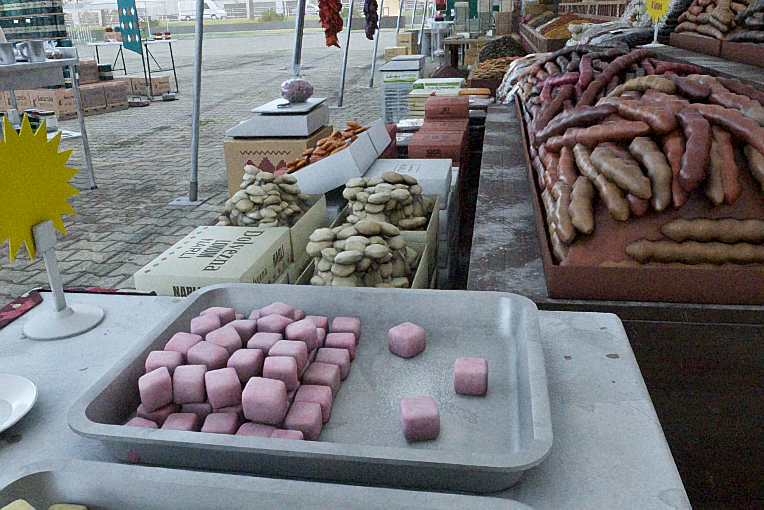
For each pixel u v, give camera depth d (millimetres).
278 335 570
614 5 3628
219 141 5919
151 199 4089
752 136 784
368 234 960
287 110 2399
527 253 977
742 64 1555
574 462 467
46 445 509
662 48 2160
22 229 652
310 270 1009
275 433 473
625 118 1004
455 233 1676
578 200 832
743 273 769
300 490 393
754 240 769
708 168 778
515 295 645
